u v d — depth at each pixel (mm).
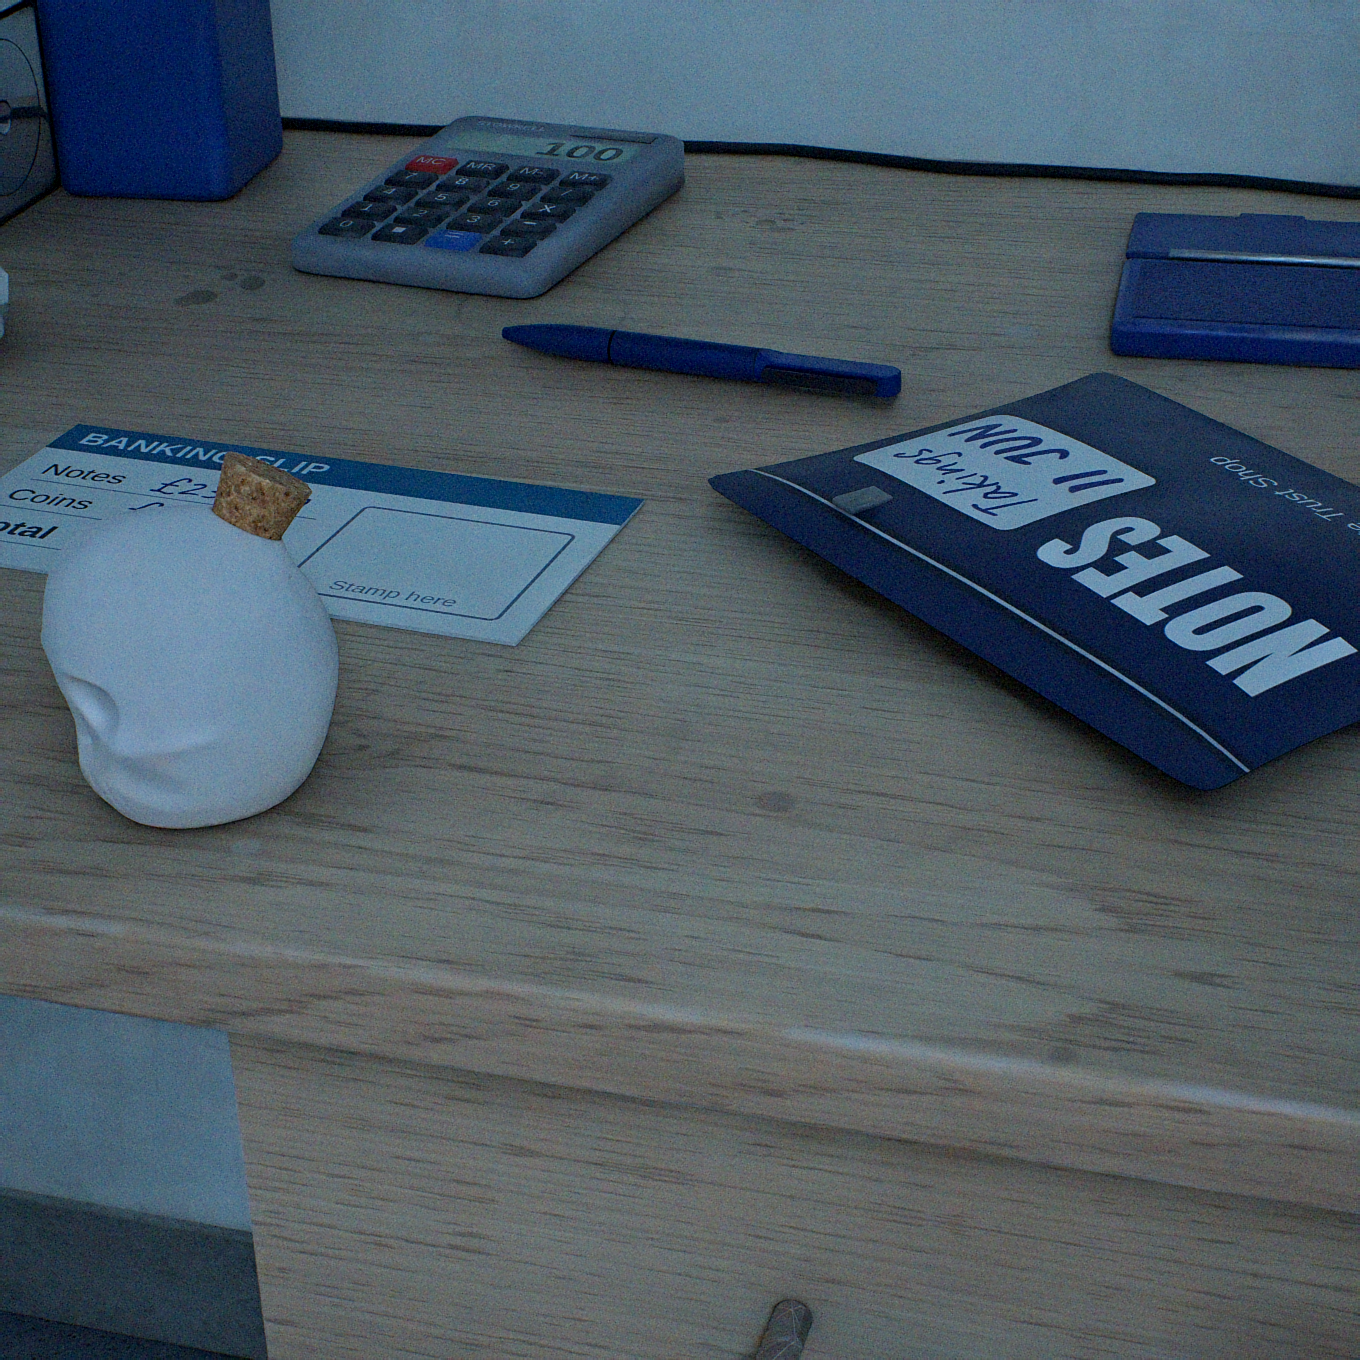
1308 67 1001
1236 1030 525
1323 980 540
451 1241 623
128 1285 1489
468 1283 628
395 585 710
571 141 1014
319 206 1010
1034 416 759
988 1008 533
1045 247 951
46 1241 1492
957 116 1048
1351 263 891
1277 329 840
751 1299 605
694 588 708
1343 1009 531
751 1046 533
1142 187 1012
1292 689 617
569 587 710
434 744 635
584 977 546
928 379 839
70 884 582
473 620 690
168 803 590
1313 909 563
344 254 928
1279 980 540
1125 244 952
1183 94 1019
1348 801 603
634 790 613
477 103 1104
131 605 569
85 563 573
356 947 557
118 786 590
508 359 862
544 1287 622
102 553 573
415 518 748
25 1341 1508
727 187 1022
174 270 947
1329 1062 515
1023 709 645
